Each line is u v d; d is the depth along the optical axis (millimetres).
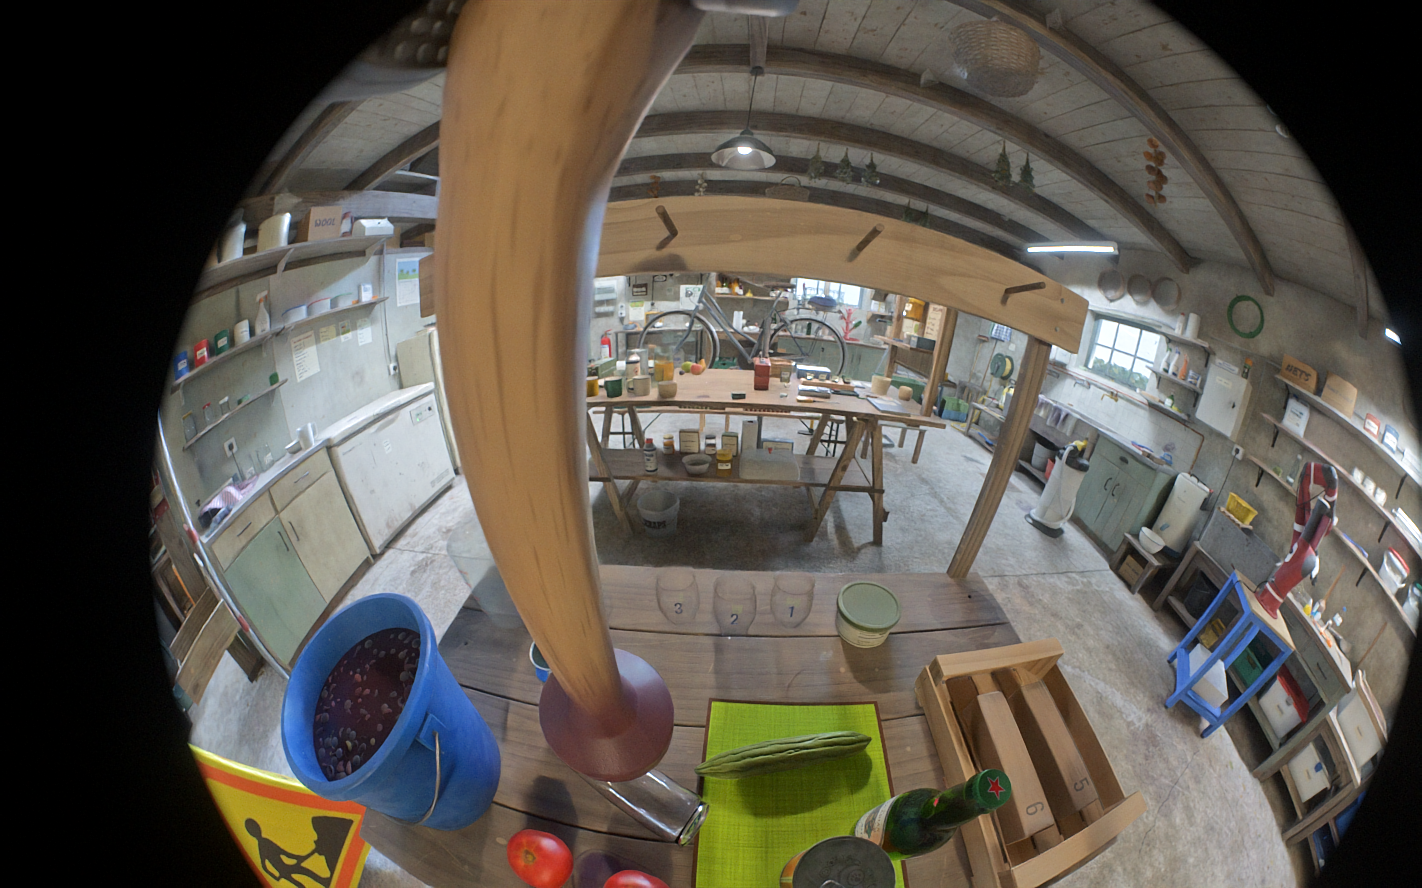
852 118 1353
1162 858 405
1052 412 2658
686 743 344
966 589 609
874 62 709
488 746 247
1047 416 2752
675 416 3550
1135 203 963
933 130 1284
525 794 244
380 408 1165
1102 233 1704
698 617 504
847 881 167
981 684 428
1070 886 491
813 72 774
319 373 783
